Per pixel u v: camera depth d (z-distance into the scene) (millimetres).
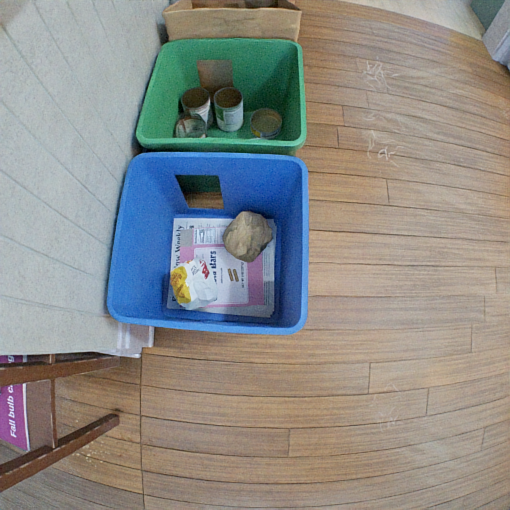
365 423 711
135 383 740
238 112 837
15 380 340
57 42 308
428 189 877
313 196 866
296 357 760
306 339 771
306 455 692
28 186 315
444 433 692
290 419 718
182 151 642
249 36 681
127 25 500
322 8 1089
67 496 628
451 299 793
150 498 648
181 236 813
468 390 723
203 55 716
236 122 874
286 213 762
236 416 720
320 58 1003
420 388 735
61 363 477
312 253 826
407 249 829
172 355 759
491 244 834
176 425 711
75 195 433
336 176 882
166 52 678
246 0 732
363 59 1010
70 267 432
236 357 760
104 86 472
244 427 713
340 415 719
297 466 683
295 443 701
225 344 768
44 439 410
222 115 837
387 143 914
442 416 706
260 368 752
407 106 956
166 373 746
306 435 707
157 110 677
